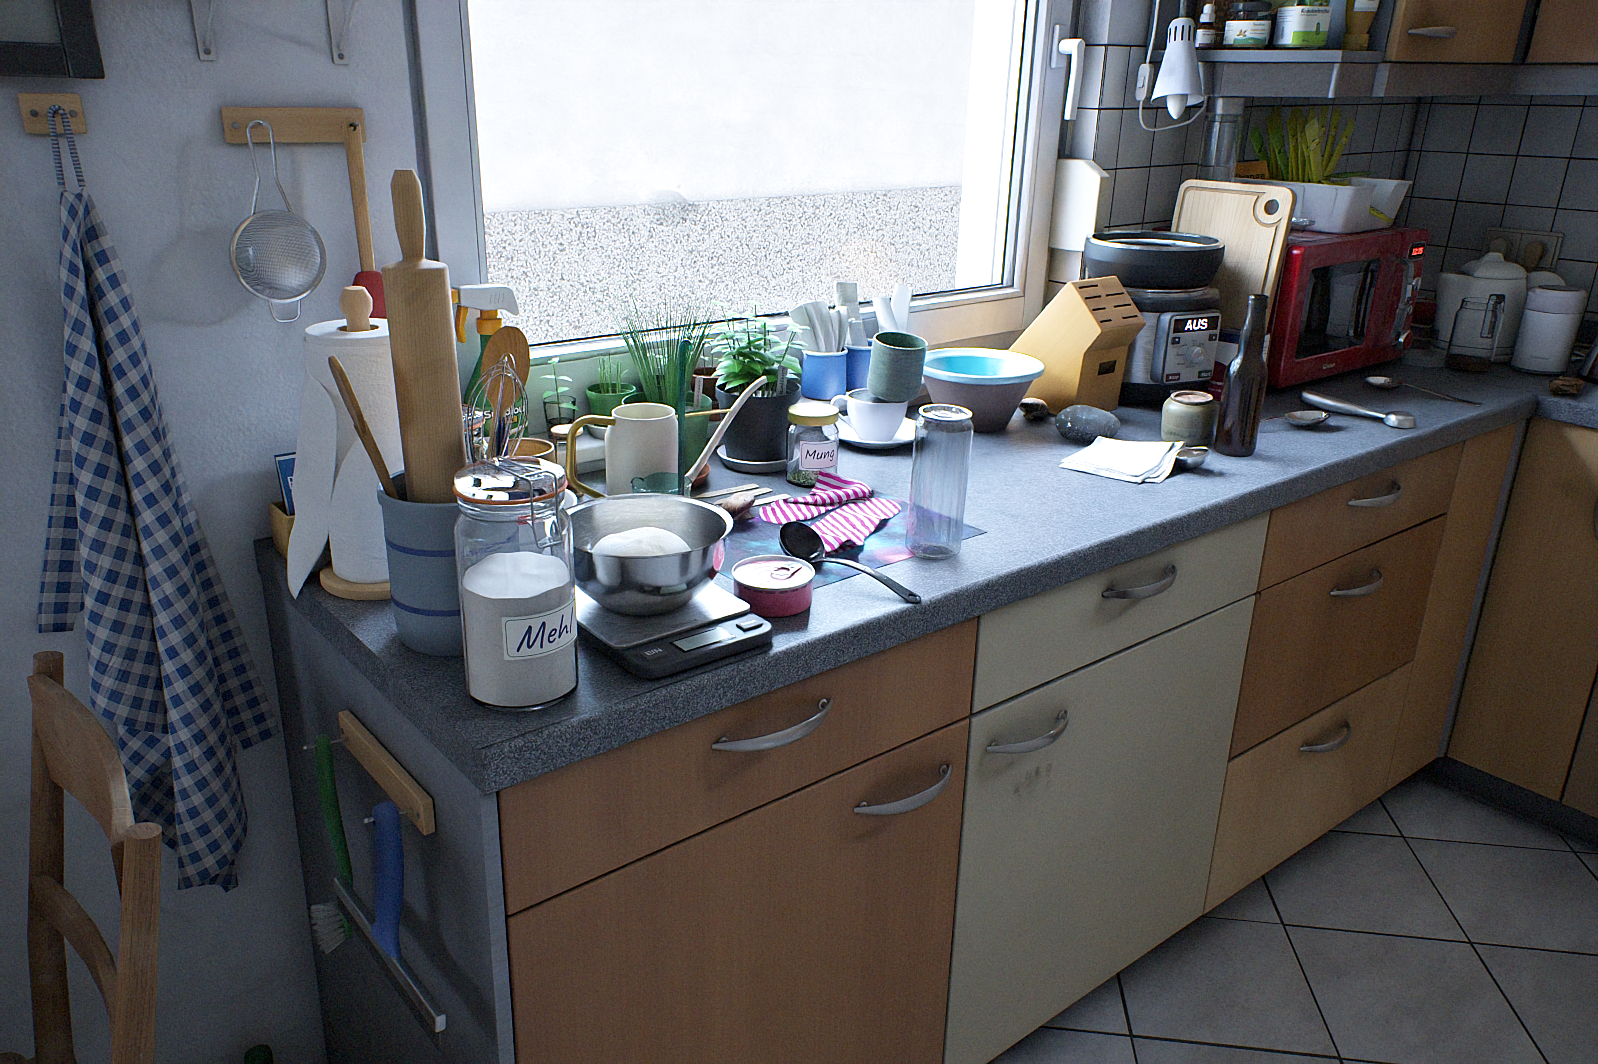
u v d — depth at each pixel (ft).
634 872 3.826
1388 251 7.400
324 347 3.915
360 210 4.442
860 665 4.223
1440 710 7.946
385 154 4.579
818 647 3.969
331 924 4.234
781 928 4.366
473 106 4.915
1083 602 4.987
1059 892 5.547
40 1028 4.041
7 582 4.210
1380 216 7.310
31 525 4.204
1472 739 8.029
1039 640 4.867
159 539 4.174
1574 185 8.592
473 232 5.053
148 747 4.557
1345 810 7.427
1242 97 7.267
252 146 4.172
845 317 6.291
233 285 4.379
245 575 4.707
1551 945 6.957
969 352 6.615
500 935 3.559
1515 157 8.832
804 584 4.108
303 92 4.342
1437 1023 6.359
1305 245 6.836
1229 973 6.653
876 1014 4.901
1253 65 6.753
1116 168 7.268
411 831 3.915
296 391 4.624
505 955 3.593
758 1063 4.507
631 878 3.826
